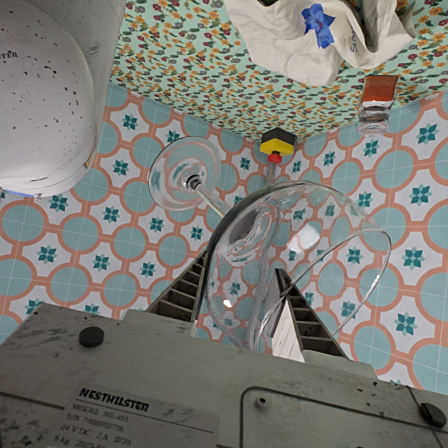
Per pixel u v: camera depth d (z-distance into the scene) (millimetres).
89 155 244
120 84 801
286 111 789
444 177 576
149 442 62
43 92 161
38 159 173
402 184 643
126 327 89
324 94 689
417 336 563
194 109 865
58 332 82
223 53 613
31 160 171
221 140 949
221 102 801
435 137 605
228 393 76
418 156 626
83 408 65
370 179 709
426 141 618
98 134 289
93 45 253
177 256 881
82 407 65
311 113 777
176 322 109
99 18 250
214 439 65
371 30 426
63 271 747
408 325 579
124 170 815
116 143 806
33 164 174
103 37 257
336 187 789
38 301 723
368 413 80
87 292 772
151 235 847
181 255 887
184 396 73
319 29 490
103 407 66
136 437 62
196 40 590
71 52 169
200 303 151
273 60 575
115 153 804
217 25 544
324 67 556
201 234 916
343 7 462
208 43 592
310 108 755
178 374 78
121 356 79
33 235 719
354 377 90
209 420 69
